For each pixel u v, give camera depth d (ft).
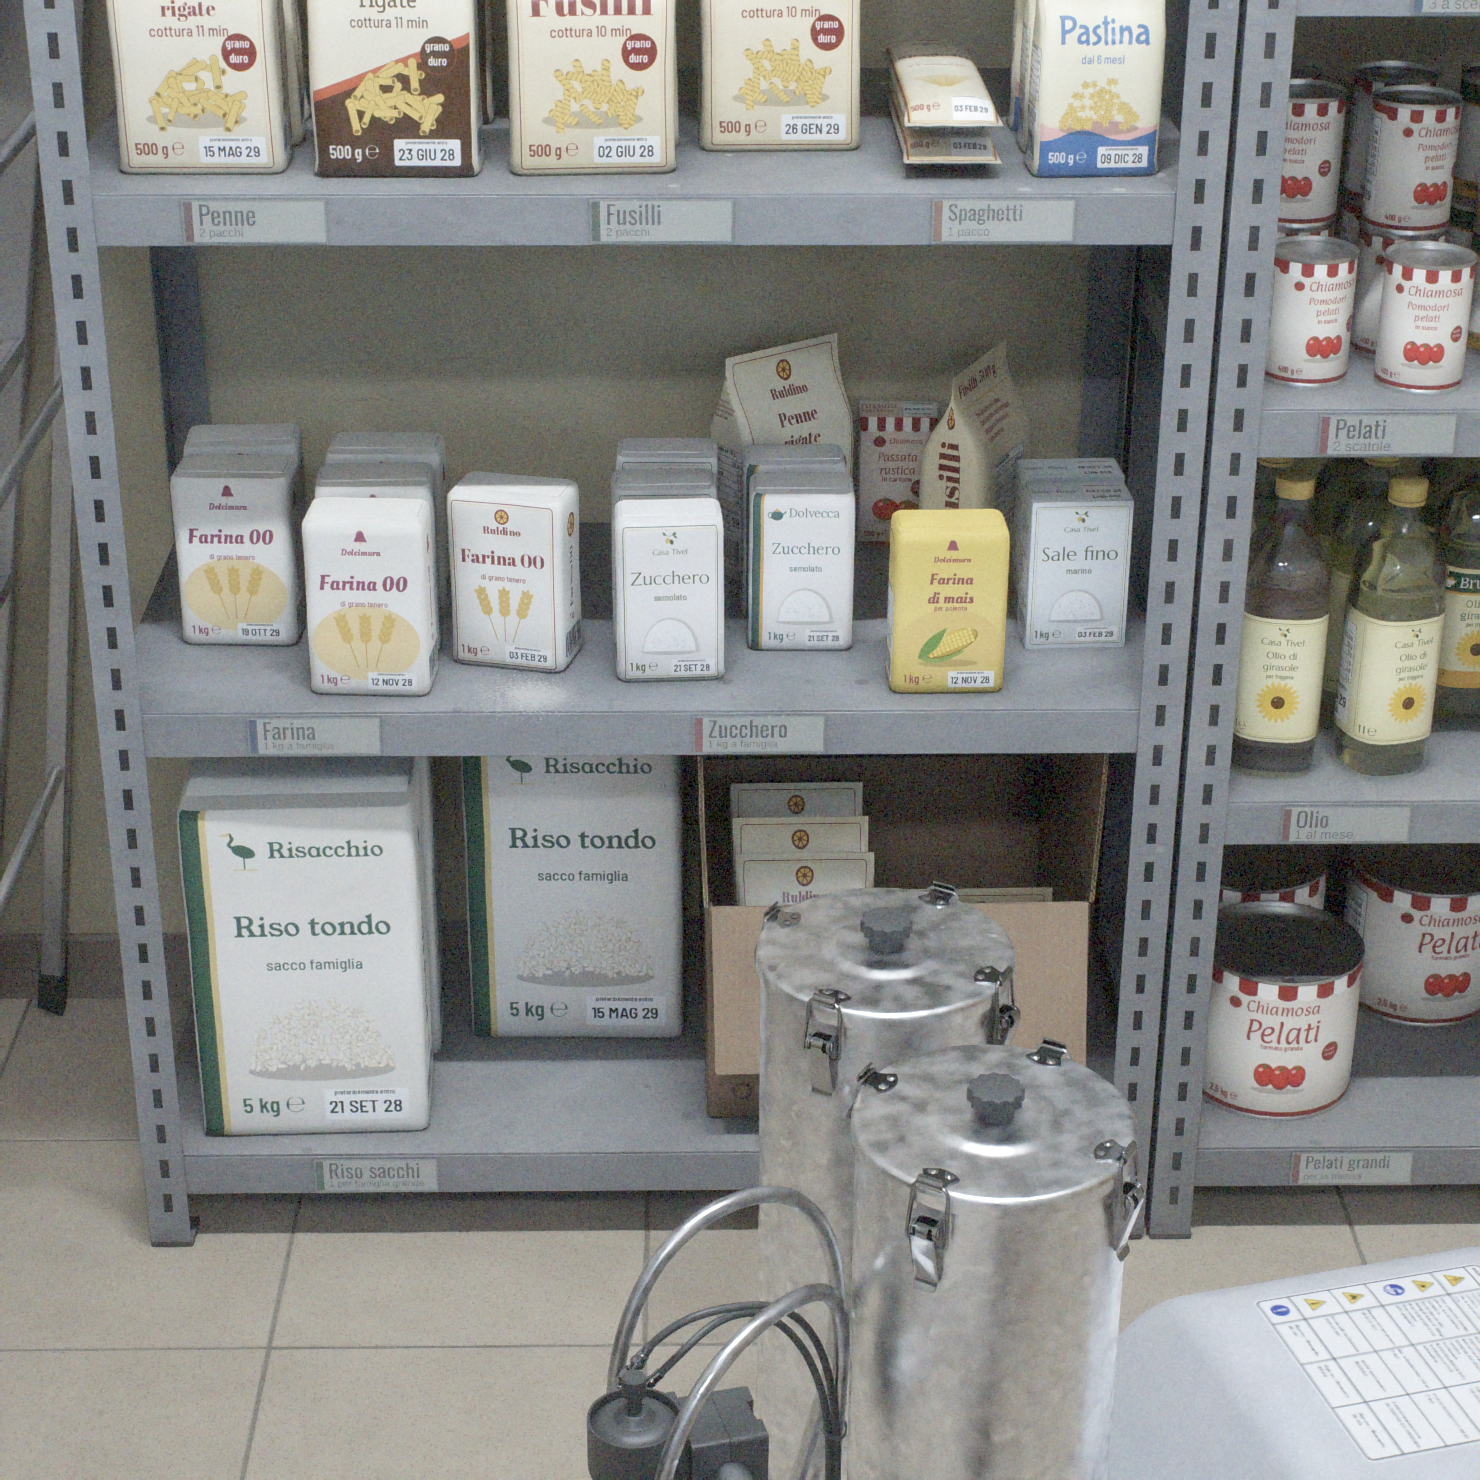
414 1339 8.406
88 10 8.584
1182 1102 8.649
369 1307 8.543
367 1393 8.185
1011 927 8.570
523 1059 9.174
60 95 7.274
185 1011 10.065
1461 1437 6.194
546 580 8.158
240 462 8.343
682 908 9.108
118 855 8.218
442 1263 8.741
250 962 8.506
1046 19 7.427
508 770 8.866
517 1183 8.740
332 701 8.111
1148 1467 6.536
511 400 9.245
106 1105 9.524
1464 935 9.238
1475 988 9.359
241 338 9.138
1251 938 8.924
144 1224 8.918
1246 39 7.271
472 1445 7.982
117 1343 8.384
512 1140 8.757
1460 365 7.833
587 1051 9.219
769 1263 5.933
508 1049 9.228
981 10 8.734
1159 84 7.496
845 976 5.625
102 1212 8.974
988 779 9.516
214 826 8.305
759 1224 5.978
